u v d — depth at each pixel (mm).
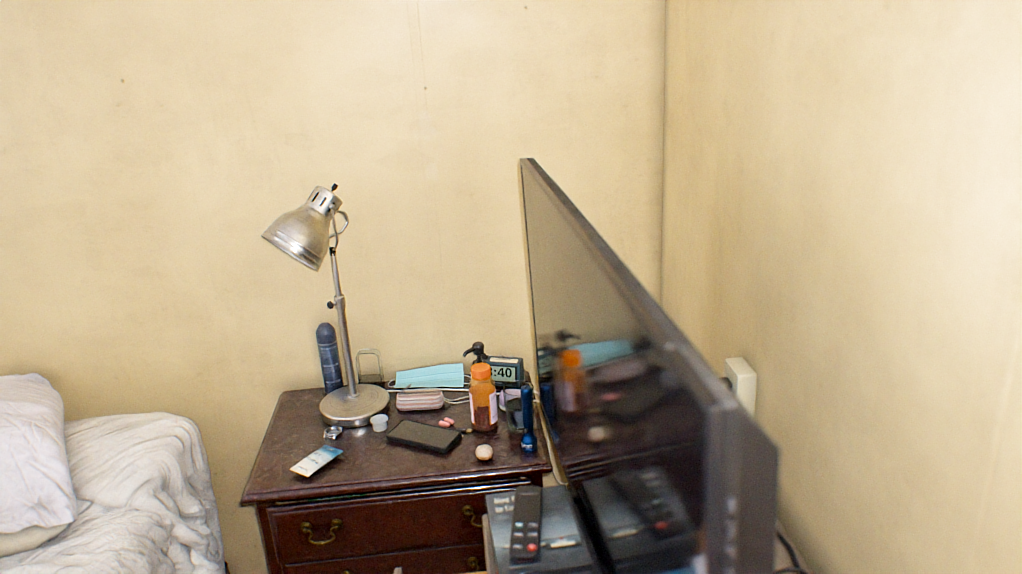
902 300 923
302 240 1622
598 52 1794
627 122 1859
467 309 1994
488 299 1989
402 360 2028
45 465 1584
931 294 866
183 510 1804
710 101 1527
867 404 1025
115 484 1667
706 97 1548
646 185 1920
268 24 1705
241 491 2123
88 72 1704
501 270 1964
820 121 1087
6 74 1690
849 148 1015
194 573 1762
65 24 1665
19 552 1527
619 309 808
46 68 1693
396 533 1661
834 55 1033
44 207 1799
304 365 2006
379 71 1762
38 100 1715
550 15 1754
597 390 982
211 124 1768
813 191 1126
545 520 1205
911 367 917
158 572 1666
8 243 1821
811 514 1226
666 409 685
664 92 1835
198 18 1686
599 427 1002
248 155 1801
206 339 1955
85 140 1755
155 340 1943
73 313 1897
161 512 1694
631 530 896
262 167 1814
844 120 1022
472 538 1685
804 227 1165
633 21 1776
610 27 1776
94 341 1928
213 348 1965
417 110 1802
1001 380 763
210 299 1918
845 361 1075
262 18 1699
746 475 616
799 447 1249
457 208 1895
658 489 750
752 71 1309
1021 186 715
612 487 971
